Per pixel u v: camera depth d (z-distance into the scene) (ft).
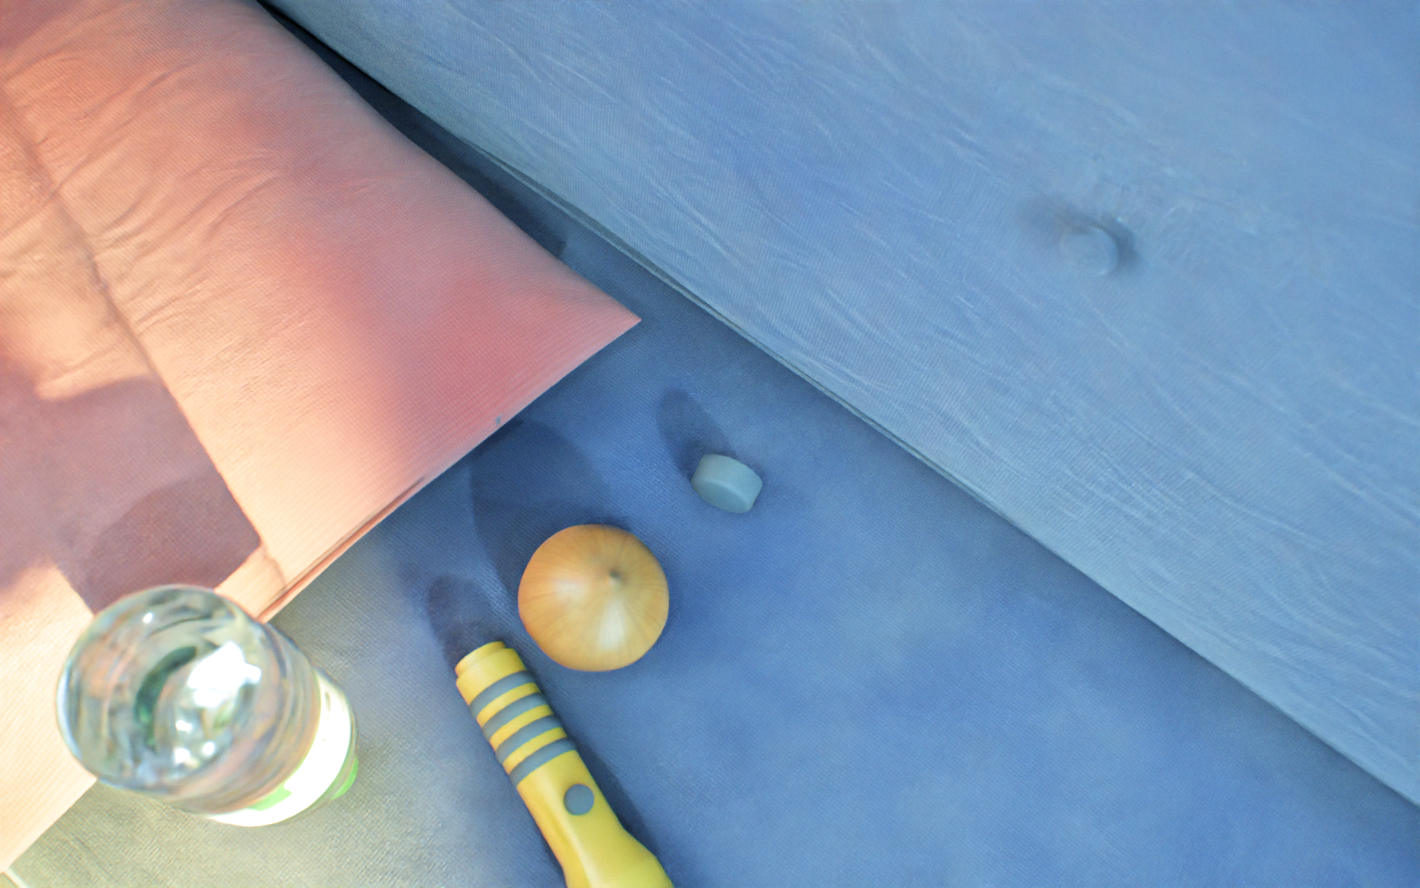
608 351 2.051
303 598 1.853
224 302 1.615
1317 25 1.028
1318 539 1.455
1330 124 1.081
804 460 1.993
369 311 1.670
